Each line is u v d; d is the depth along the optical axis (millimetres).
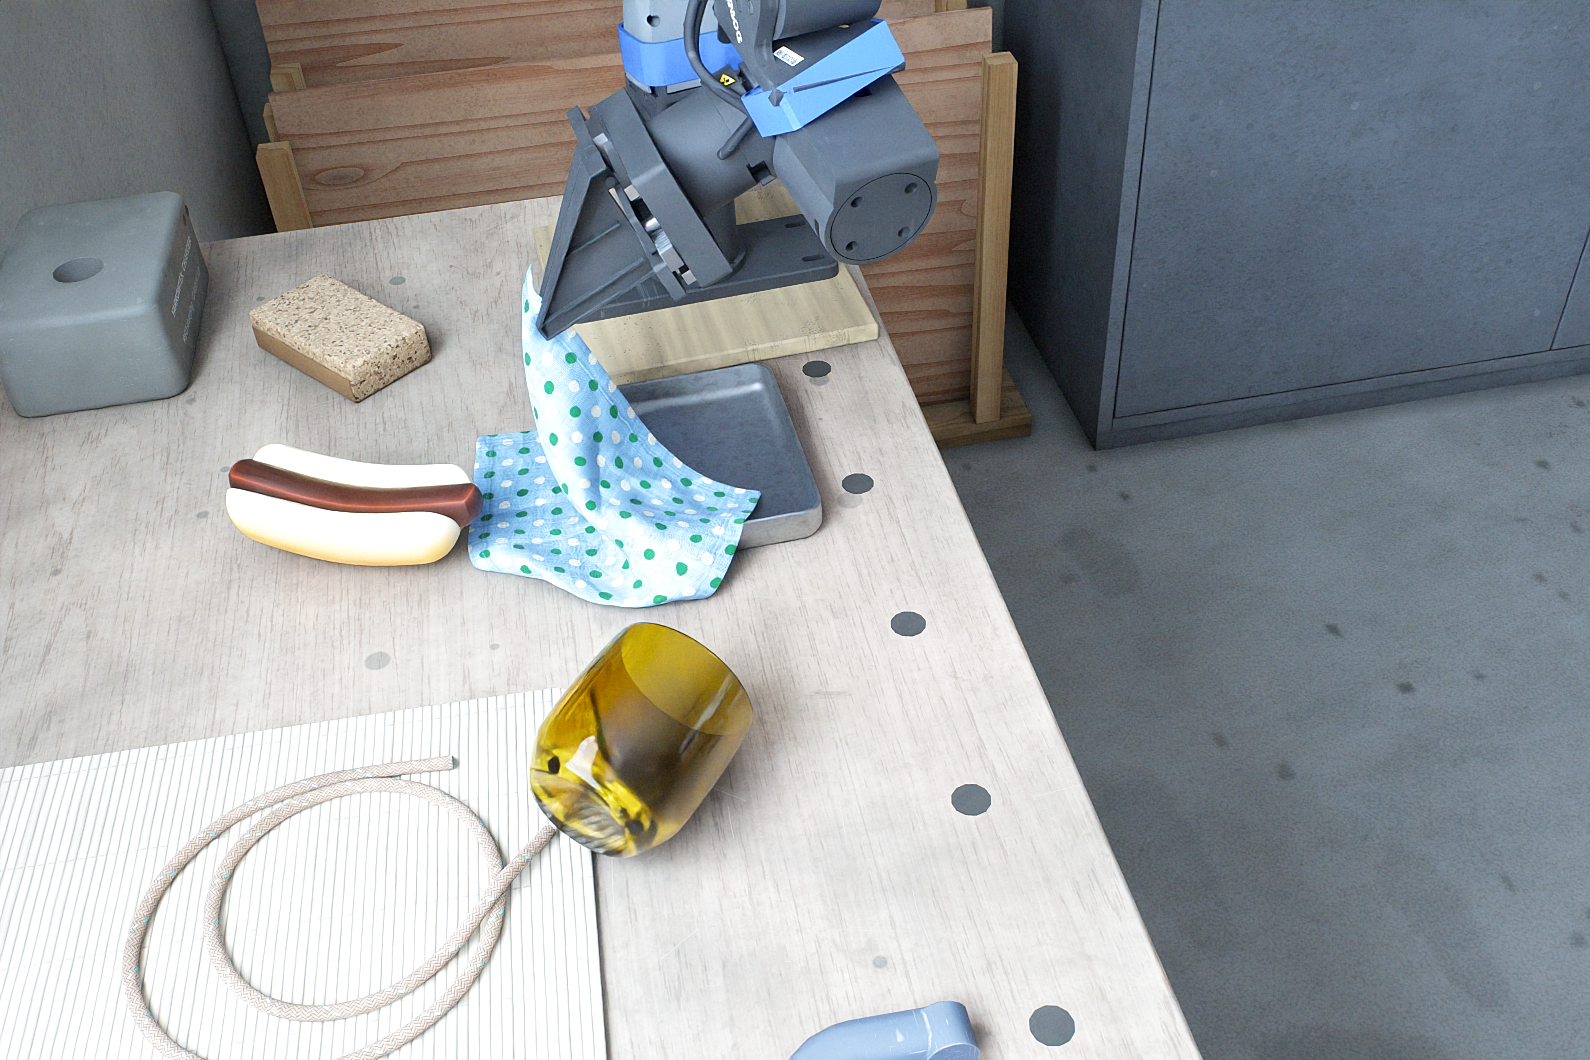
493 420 948
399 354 974
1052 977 635
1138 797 1835
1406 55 1997
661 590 804
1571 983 1621
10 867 693
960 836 692
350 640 804
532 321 808
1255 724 1915
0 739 759
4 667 798
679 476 870
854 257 740
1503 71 2042
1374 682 1960
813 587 821
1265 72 1972
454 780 723
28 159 1346
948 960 643
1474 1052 1565
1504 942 1662
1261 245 2148
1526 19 1997
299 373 995
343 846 695
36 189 1354
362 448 931
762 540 841
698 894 673
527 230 1126
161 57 1874
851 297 1015
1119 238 2093
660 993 636
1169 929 1693
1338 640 2020
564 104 1996
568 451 821
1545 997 1610
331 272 1091
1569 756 1855
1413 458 2303
